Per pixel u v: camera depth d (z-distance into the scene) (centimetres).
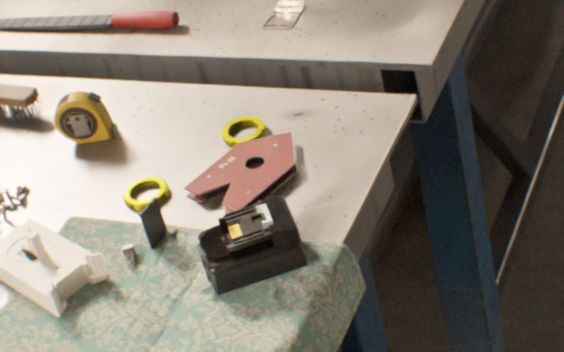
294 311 138.6
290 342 135.1
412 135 202.8
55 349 142.3
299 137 165.4
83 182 167.7
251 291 143.1
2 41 204.9
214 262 141.6
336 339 142.3
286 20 190.2
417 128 201.5
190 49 189.7
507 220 246.8
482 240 217.0
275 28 189.0
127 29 199.0
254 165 162.1
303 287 141.4
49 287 144.7
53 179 169.8
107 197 163.8
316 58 180.1
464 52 309.8
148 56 191.6
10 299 151.2
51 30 204.3
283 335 135.9
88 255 148.1
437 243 215.8
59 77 207.8
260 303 141.1
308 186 156.5
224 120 172.4
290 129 167.3
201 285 144.1
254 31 189.9
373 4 188.8
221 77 194.1
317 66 180.2
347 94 171.0
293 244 141.8
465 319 224.9
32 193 168.2
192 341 138.5
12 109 186.9
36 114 183.8
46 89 189.4
